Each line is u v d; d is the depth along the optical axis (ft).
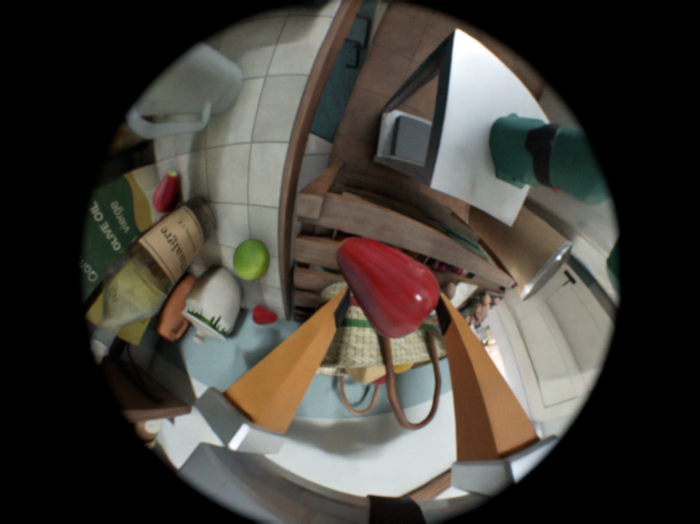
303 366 0.171
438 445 0.562
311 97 0.269
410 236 0.821
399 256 0.308
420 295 0.253
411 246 0.872
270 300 1.184
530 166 0.227
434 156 0.630
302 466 0.351
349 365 0.550
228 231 0.675
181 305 0.694
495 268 1.024
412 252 1.858
